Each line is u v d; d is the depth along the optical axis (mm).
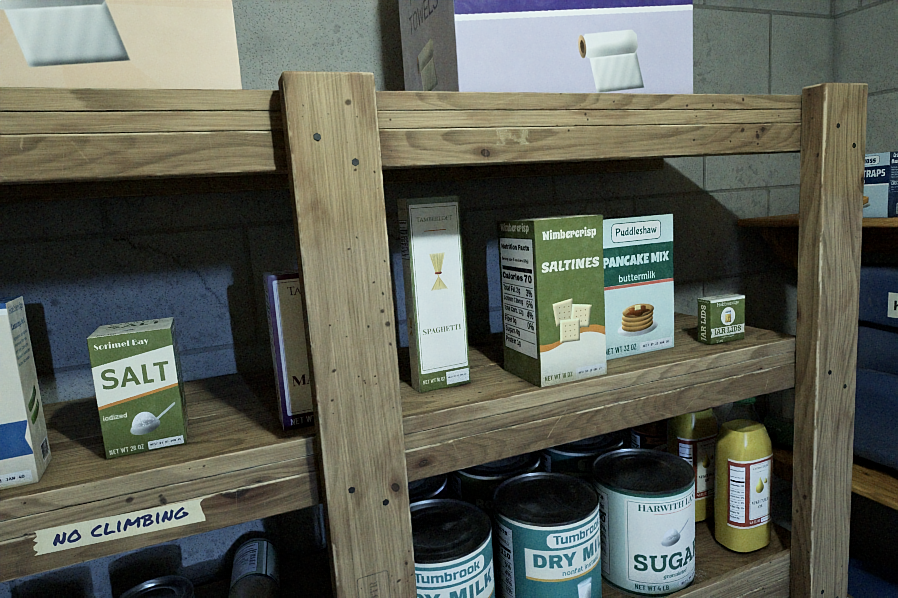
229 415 776
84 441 716
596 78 780
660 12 800
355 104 567
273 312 682
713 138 788
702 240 1365
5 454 591
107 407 648
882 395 1168
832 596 943
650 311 938
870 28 1370
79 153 518
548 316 790
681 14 812
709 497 1086
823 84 808
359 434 608
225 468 597
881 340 1213
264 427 723
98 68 577
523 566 823
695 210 1347
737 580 909
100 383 643
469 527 810
